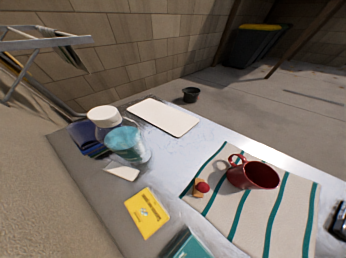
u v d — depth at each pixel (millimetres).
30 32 946
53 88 1297
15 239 131
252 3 2690
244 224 263
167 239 244
